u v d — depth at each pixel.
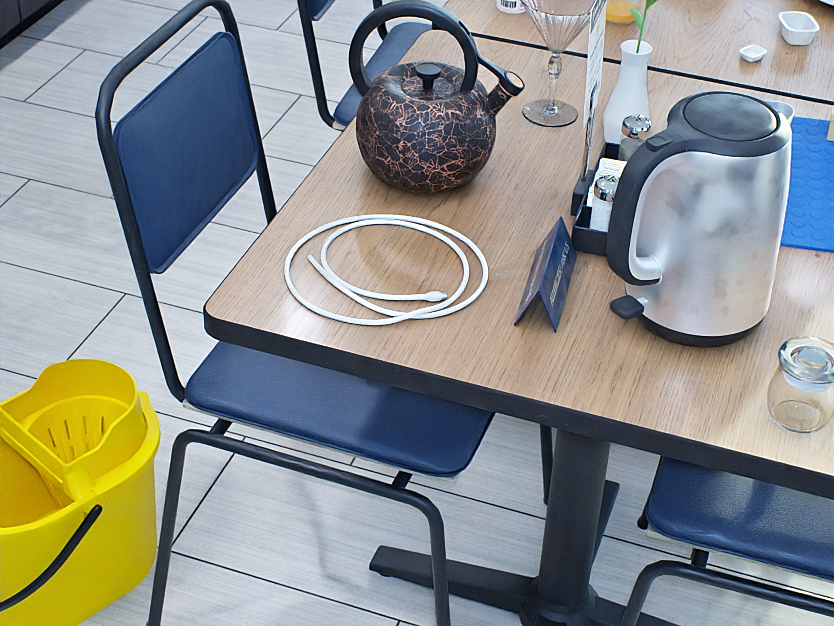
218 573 2.274
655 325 1.552
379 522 2.374
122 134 1.789
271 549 2.319
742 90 2.025
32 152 3.252
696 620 2.231
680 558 2.333
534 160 1.856
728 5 2.242
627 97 1.843
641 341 1.565
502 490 2.443
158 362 2.681
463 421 1.894
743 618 2.237
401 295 1.605
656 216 1.498
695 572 1.750
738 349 1.560
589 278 1.655
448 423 1.888
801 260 1.698
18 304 2.806
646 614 2.178
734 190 1.436
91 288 2.855
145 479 2.141
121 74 1.767
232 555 2.306
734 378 1.520
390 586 2.265
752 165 1.425
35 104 3.423
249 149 2.088
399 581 2.274
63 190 3.132
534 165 1.847
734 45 2.134
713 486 1.809
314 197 1.770
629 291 1.579
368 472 2.467
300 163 3.253
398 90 1.744
